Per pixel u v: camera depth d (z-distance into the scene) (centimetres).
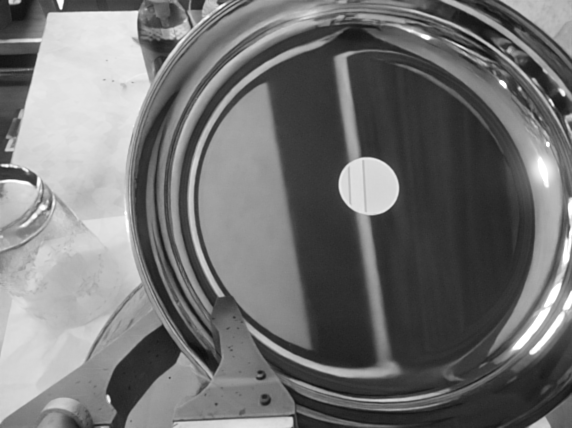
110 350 16.3
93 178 39.4
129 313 29.9
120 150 41.8
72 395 14.0
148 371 17.3
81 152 41.3
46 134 42.3
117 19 56.2
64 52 50.8
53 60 49.7
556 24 40.1
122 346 16.5
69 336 30.3
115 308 31.8
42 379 28.4
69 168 39.9
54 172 39.4
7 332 30.1
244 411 12.3
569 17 38.7
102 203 37.7
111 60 50.7
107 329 28.3
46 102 45.2
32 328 30.4
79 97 46.1
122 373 15.7
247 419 12.1
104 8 132.8
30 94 45.8
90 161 40.6
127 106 45.9
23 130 42.4
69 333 30.4
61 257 24.7
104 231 35.9
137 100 46.6
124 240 35.5
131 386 16.2
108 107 45.5
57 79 47.7
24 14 92.1
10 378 28.3
